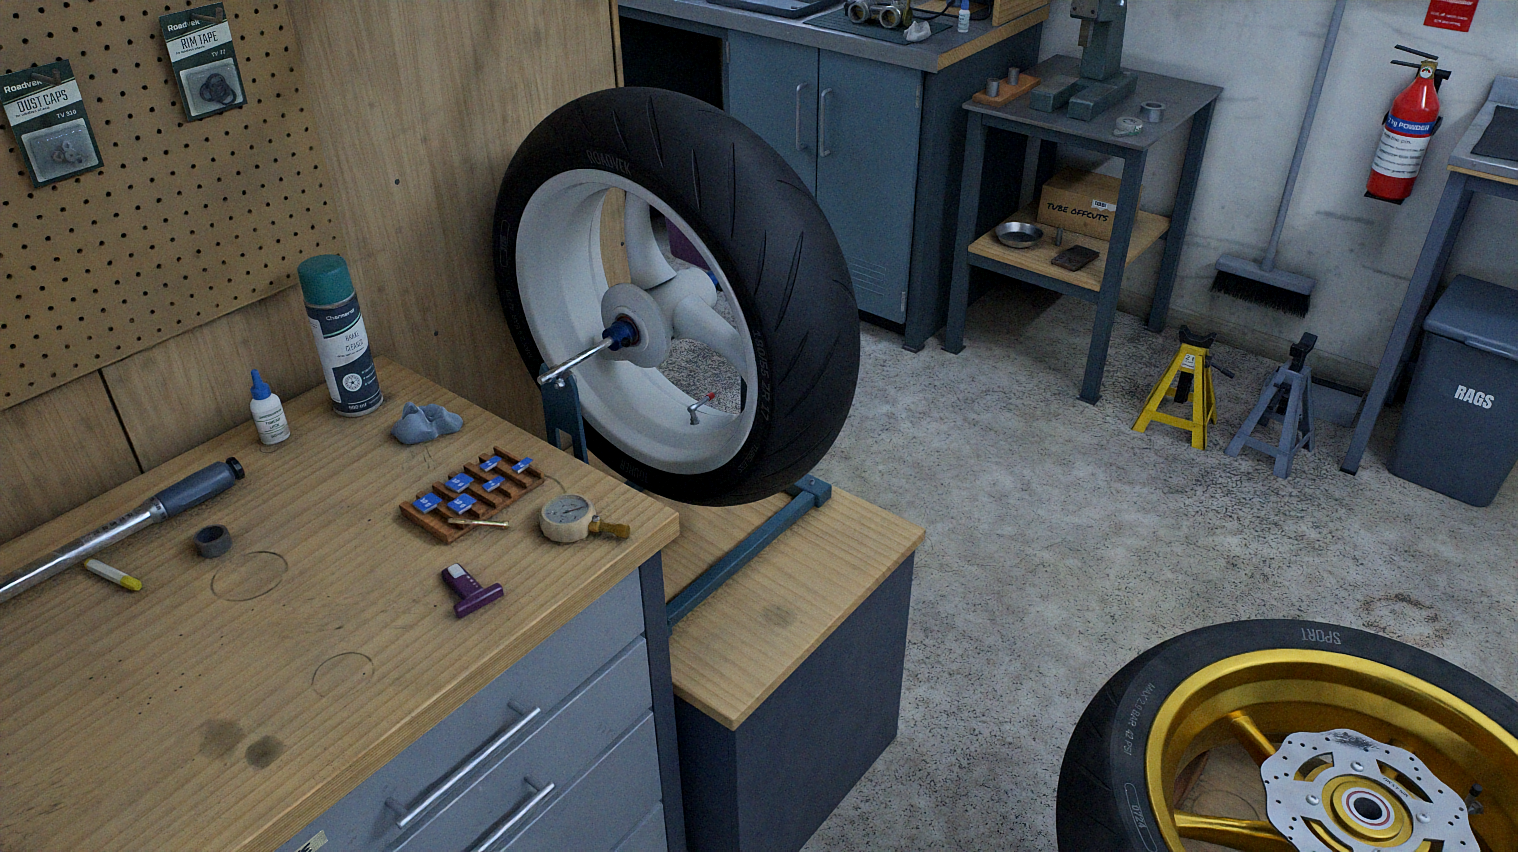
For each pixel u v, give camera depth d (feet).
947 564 8.220
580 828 4.580
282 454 4.587
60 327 4.014
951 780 6.635
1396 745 4.239
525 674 3.893
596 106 4.595
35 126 3.658
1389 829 3.676
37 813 3.144
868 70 9.469
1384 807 3.748
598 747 4.465
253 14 4.161
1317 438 9.509
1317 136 9.399
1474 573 8.087
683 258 12.345
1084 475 9.101
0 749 3.332
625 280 6.550
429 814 3.780
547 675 4.002
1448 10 8.357
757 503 6.154
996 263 9.940
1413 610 7.778
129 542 4.129
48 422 4.145
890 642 6.206
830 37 9.516
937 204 9.988
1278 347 10.478
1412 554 8.267
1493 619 7.695
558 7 5.407
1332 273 9.857
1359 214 9.477
